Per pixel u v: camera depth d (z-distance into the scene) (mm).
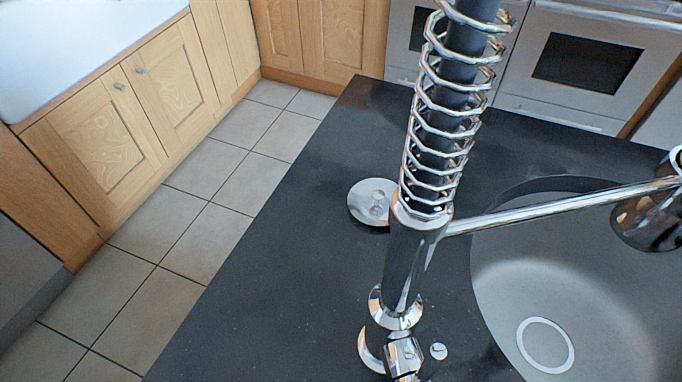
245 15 1770
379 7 1542
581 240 597
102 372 1204
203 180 1703
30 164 1078
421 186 161
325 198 486
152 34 1325
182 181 1699
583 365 550
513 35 1400
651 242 268
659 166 253
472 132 139
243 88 2052
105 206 1364
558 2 1222
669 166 242
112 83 1239
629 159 530
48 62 1018
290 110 2007
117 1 1145
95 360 1226
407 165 166
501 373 357
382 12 1552
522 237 618
